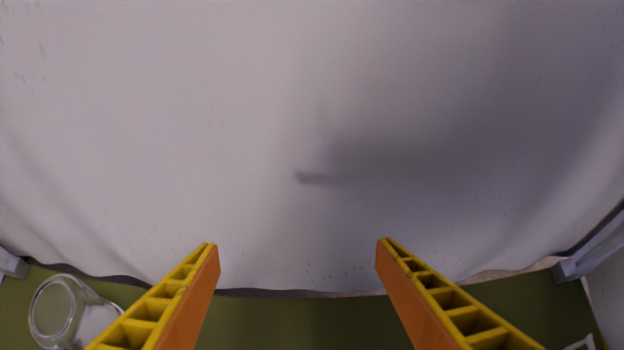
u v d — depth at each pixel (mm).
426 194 183
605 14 83
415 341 59
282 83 126
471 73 118
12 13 74
